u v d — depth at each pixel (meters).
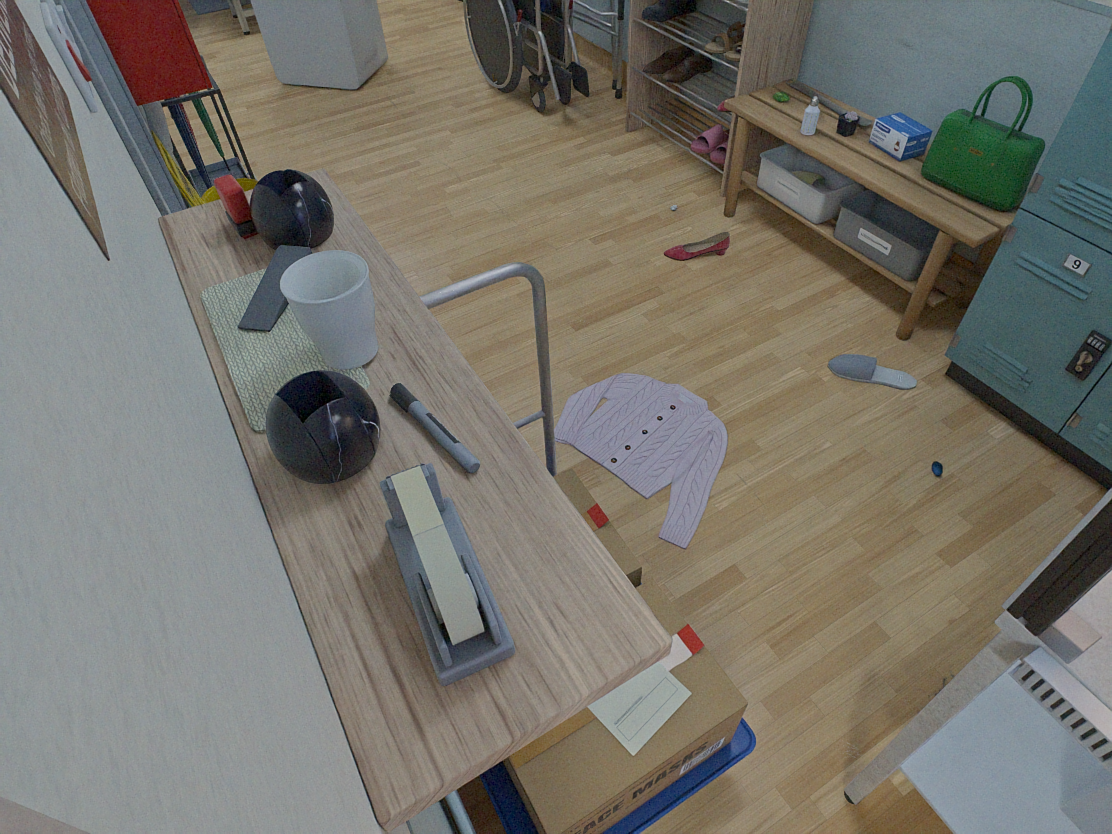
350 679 0.519
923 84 2.338
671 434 2.111
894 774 1.470
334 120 3.634
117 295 0.407
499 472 0.644
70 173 0.429
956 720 1.322
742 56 2.574
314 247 0.900
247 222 0.909
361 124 3.591
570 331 2.453
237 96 3.879
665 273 2.655
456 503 0.622
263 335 0.781
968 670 0.962
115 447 0.261
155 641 0.209
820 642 1.667
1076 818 1.191
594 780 1.130
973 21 2.121
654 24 3.120
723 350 2.358
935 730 1.082
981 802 1.229
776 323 2.440
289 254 0.840
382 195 3.114
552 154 3.305
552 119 3.548
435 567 0.492
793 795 1.451
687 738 1.167
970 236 1.987
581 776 1.135
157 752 0.175
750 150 2.901
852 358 2.240
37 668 0.138
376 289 0.836
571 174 3.174
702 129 3.392
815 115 2.365
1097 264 1.669
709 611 1.731
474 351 2.402
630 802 1.223
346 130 3.552
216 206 0.977
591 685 0.510
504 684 0.512
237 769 0.230
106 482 0.232
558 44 3.536
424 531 0.511
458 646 0.513
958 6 2.141
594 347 2.392
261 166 3.334
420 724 0.496
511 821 1.289
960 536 1.846
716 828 1.416
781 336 2.394
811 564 1.807
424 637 0.520
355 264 0.701
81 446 0.224
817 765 1.487
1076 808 1.182
